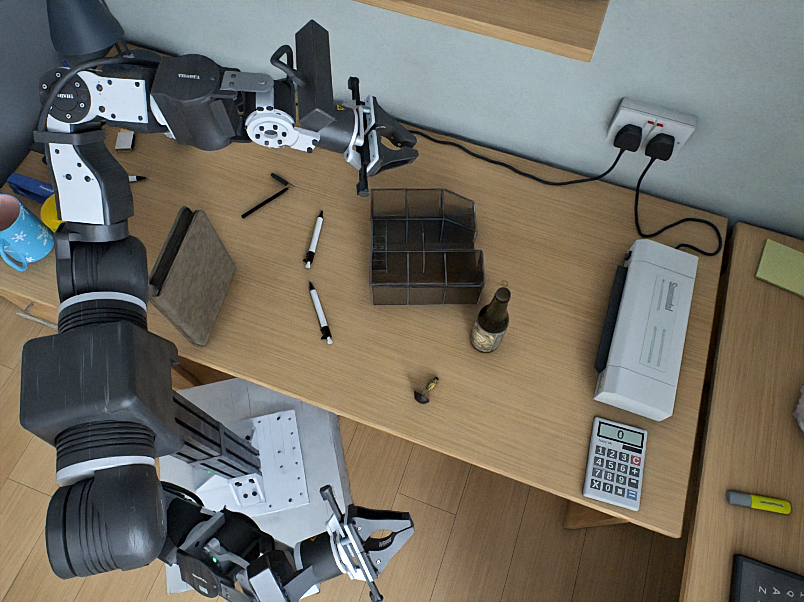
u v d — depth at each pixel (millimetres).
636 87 1090
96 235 678
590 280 1213
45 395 591
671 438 1077
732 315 1182
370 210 1280
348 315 1175
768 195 1211
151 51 1447
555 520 1708
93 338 618
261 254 1232
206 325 1127
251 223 1263
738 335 1164
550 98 1186
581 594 1627
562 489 1037
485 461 1057
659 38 987
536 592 1628
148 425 640
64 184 657
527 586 1634
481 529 1695
